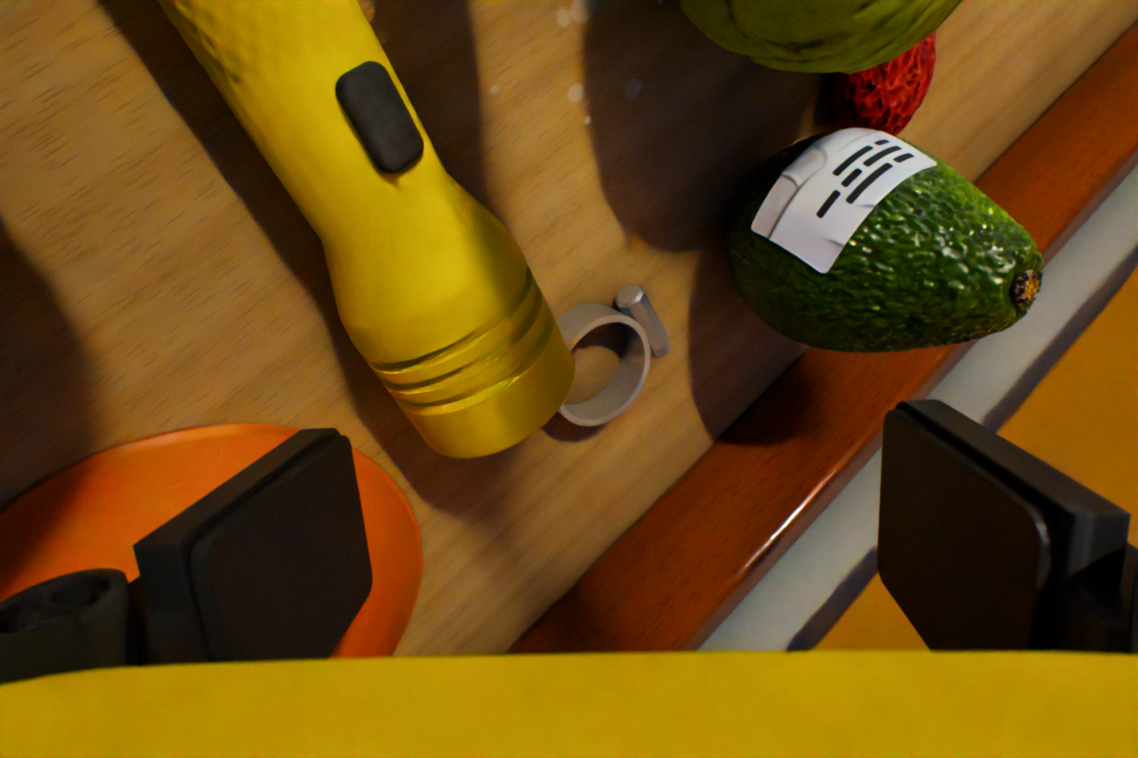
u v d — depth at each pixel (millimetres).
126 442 143
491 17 153
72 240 124
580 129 179
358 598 104
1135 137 291
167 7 102
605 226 197
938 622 83
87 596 63
